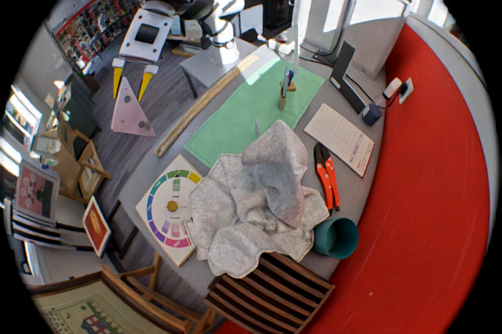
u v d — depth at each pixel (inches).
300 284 9.10
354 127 16.30
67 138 30.29
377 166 15.05
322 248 9.95
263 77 19.55
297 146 7.99
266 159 9.13
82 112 42.85
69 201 32.83
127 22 132.38
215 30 23.34
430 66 5.85
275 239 12.06
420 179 6.71
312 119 16.71
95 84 71.74
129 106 6.84
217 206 13.43
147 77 6.77
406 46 11.94
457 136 3.03
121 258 38.46
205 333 31.18
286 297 9.44
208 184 14.22
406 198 7.71
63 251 16.84
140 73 73.06
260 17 61.17
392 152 12.56
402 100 12.40
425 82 7.32
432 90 6.11
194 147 16.27
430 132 6.44
